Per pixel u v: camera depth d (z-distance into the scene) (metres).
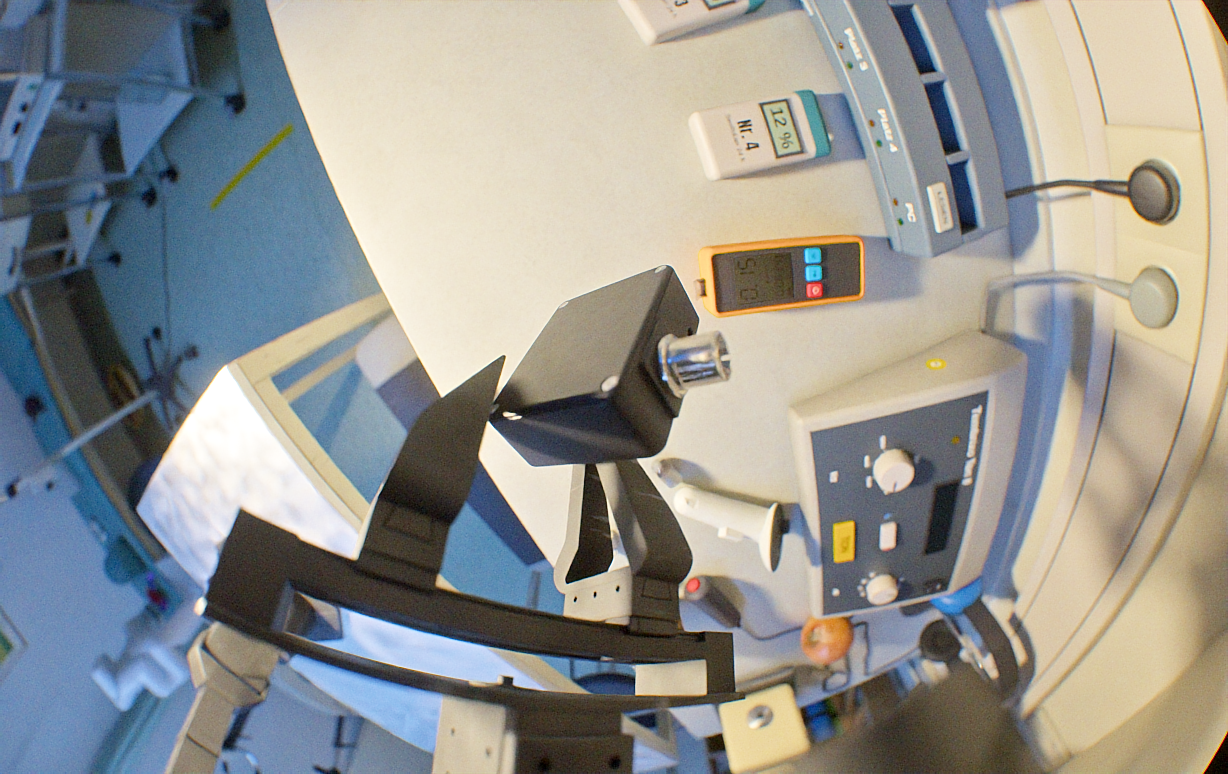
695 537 0.398
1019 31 0.137
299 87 0.226
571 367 0.132
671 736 0.680
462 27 0.220
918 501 0.304
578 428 0.125
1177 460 0.092
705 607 0.401
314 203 1.054
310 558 0.068
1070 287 0.218
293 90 0.891
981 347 0.268
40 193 0.565
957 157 0.197
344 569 0.072
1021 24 0.130
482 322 0.311
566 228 0.284
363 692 0.518
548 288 0.301
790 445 0.356
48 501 0.741
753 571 0.422
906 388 0.277
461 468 0.095
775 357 0.323
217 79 0.818
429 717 0.540
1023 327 0.292
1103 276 0.147
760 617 0.461
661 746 0.625
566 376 0.130
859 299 0.302
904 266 0.289
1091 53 0.071
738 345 0.319
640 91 0.244
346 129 0.246
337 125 0.244
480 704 0.069
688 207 0.278
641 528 0.118
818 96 0.238
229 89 0.846
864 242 0.283
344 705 1.586
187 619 0.780
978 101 0.176
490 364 0.142
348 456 1.420
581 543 0.143
